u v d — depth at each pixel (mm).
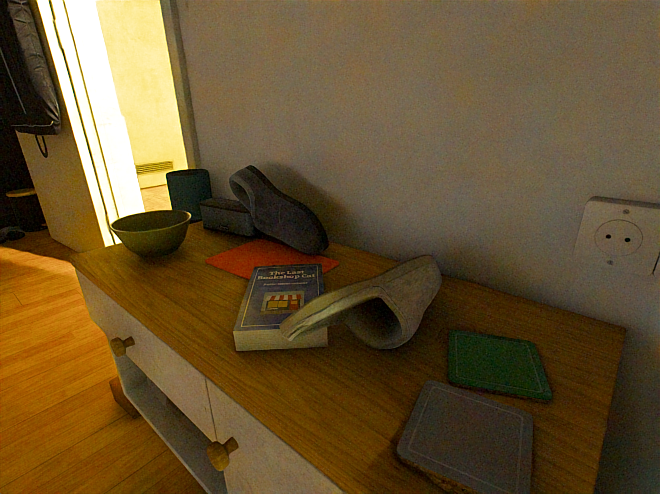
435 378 397
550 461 304
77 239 2004
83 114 1578
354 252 730
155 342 530
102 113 1630
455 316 509
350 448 319
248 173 754
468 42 517
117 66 3225
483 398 353
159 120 3603
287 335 362
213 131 995
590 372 401
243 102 876
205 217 867
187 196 959
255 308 477
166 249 710
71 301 1570
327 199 791
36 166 2030
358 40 628
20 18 1391
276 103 804
